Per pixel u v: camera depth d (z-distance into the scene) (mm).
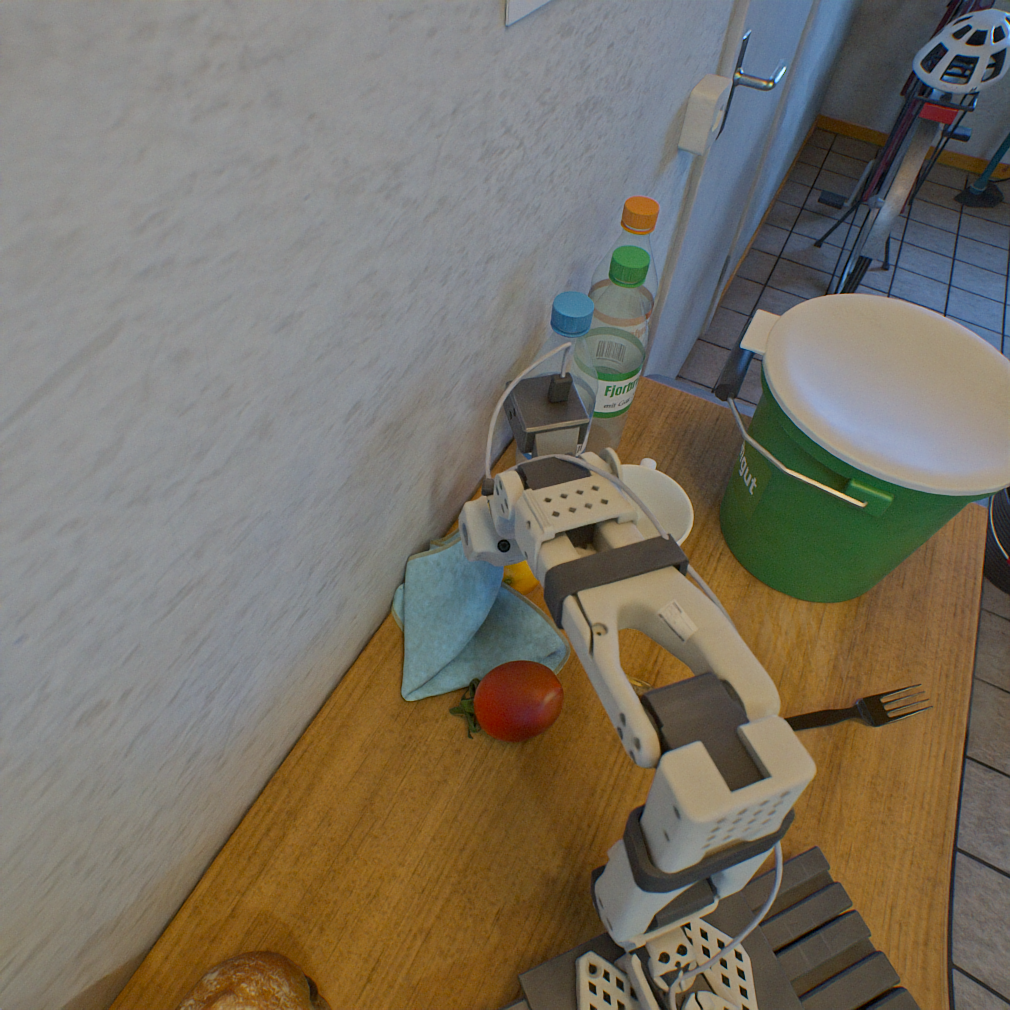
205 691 378
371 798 493
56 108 185
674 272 1166
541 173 511
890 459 454
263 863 463
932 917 466
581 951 404
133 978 420
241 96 238
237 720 426
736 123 1223
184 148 226
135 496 272
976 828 1364
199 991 384
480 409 597
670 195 953
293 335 321
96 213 207
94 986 396
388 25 292
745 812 227
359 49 282
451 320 471
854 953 421
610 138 621
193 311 260
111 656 296
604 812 497
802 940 418
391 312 394
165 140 218
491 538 405
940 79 1684
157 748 357
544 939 446
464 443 595
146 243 229
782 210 2772
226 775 442
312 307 326
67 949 355
